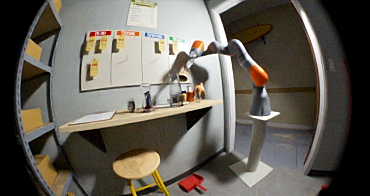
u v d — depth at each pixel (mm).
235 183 737
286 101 1513
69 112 417
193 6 1077
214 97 1249
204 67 1148
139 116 395
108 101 608
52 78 293
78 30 386
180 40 932
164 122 866
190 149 1036
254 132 815
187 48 983
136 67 707
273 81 1760
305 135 862
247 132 1901
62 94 377
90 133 372
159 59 813
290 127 1400
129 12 625
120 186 588
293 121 1345
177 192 754
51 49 243
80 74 468
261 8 1304
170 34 886
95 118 354
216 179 874
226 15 1963
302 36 777
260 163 881
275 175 586
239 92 2633
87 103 512
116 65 618
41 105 225
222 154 1351
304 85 1058
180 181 919
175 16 912
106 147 578
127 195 595
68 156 357
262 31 1593
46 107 266
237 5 1485
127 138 682
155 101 821
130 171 402
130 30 649
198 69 1092
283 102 1583
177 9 925
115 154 614
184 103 650
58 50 301
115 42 593
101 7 456
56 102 340
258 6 1278
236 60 2563
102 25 513
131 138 700
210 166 1129
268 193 425
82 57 462
